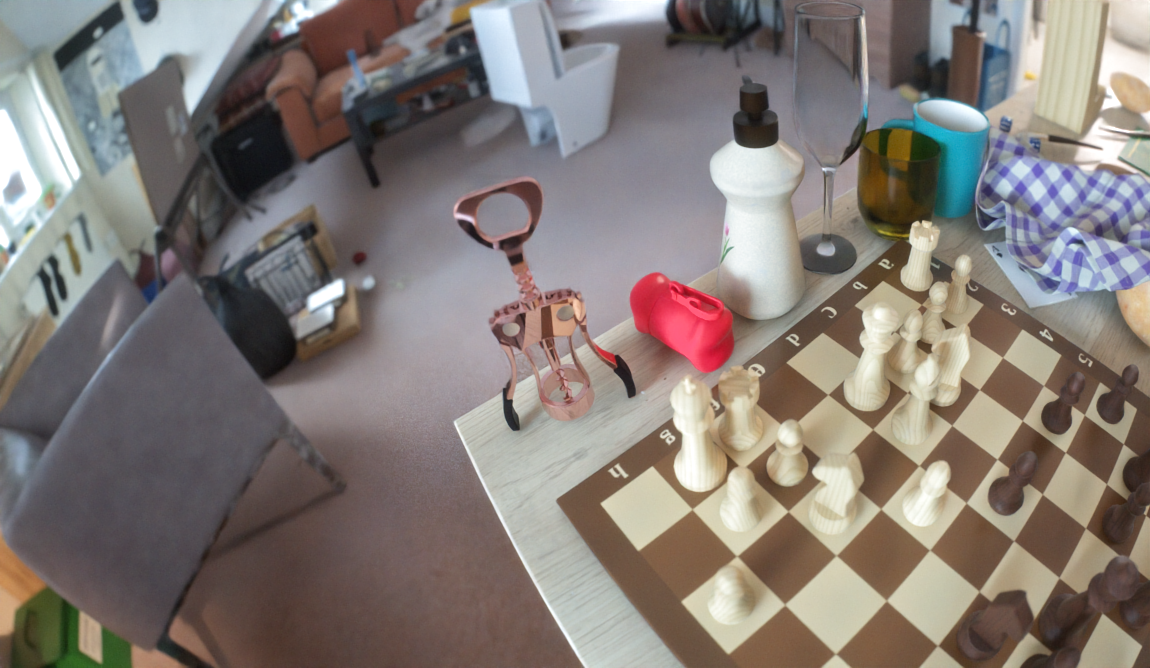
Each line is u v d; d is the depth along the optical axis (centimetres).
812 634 24.5
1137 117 64.1
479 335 161.1
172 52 197.6
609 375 41.5
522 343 33.4
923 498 27.0
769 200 35.9
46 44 128.1
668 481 32.8
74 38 143.8
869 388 33.5
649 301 40.6
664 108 263.5
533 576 30.4
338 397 149.8
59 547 43.6
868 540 27.7
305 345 163.4
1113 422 28.3
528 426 39.0
